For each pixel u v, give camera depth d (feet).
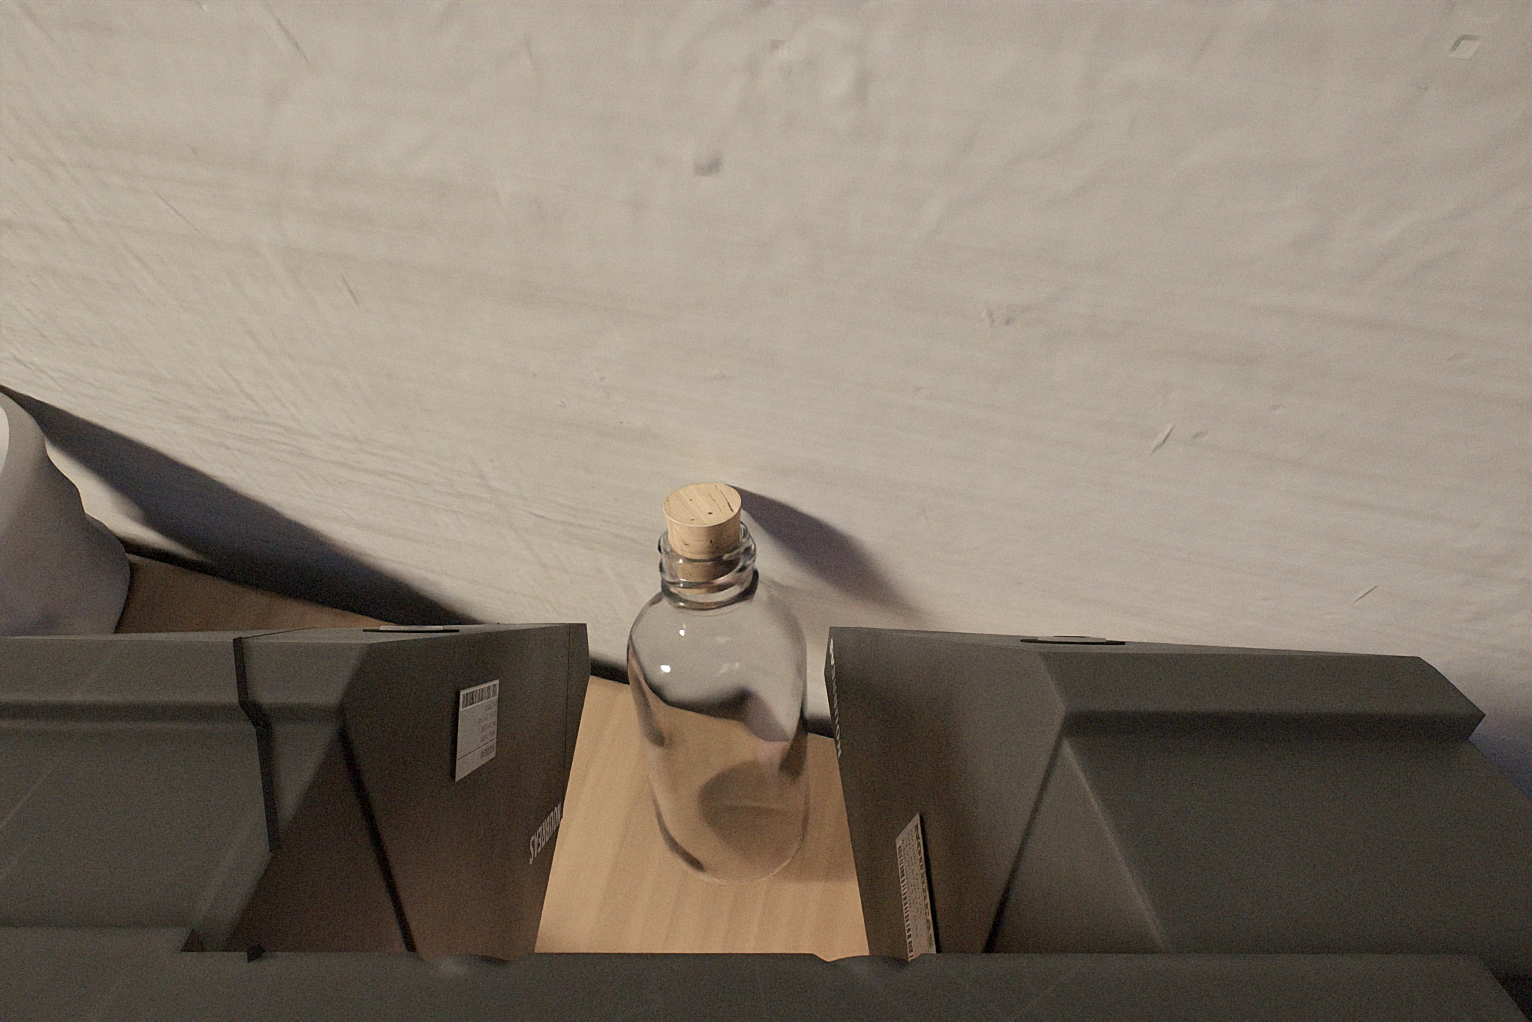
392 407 0.575
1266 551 0.442
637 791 0.740
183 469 0.786
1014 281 0.342
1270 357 0.338
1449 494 0.373
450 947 0.219
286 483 0.743
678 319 0.418
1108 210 0.304
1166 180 0.289
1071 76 0.269
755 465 0.509
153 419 0.707
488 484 0.633
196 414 0.674
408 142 0.371
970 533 0.506
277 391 0.602
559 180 0.365
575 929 0.682
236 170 0.418
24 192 0.484
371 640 0.177
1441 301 0.298
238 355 0.574
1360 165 0.267
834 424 0.454
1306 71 0.249
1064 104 0.277
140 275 0.524
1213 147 0.275
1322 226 0.287
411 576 0.859
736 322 0.409
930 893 0.244
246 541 0.915
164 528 0.960
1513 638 0.445
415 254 0.433
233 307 0.525
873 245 0.347
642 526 0.619
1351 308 0.310
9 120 0.434
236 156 0.409
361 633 0.222
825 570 0.597
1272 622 0.495
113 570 0.853
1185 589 0.492
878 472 0.480
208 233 0.468
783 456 0.493
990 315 0.361
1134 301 0.334
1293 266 0.303
